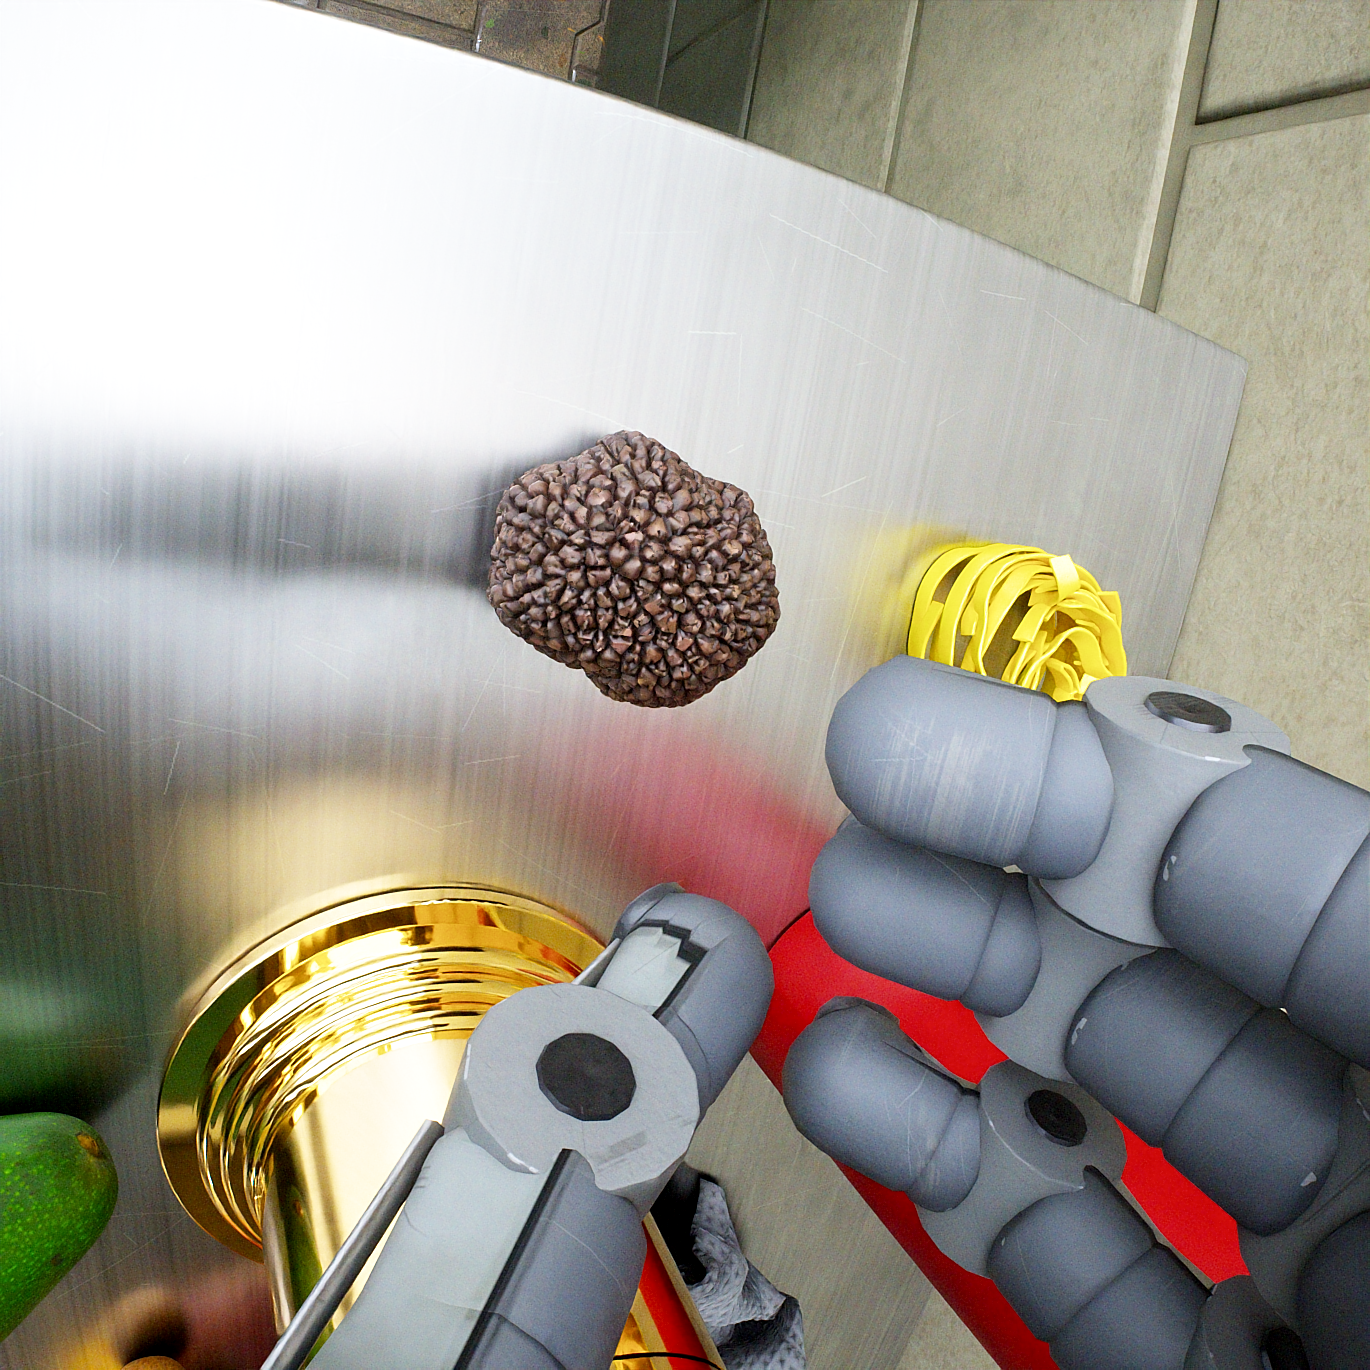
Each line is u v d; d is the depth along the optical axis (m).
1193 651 0.313
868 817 0.065
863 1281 0.368
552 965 0.220
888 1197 0.206
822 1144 0.080
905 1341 0.412
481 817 0.213
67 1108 0.189
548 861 0.225
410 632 0.191
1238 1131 0.056
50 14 0.127
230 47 0.140
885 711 0.063
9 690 0.158
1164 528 0.289
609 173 0.177
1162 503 0.285
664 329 0.194
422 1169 0.059
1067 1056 0.069
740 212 0.192
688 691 0.184
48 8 0.126
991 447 0.244
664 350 0.195
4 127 0.129
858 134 0.503
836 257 0.206
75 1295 0.204
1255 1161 0.055
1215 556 0.305
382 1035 0.191
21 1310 0.154
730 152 0.186
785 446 0.216
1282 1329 0.058
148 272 0.147
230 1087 0.189
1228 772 0.052
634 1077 0.064
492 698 0.204
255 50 0.142
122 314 0.148
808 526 0.226
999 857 0.062
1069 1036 0.069
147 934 0.185
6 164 0.131
